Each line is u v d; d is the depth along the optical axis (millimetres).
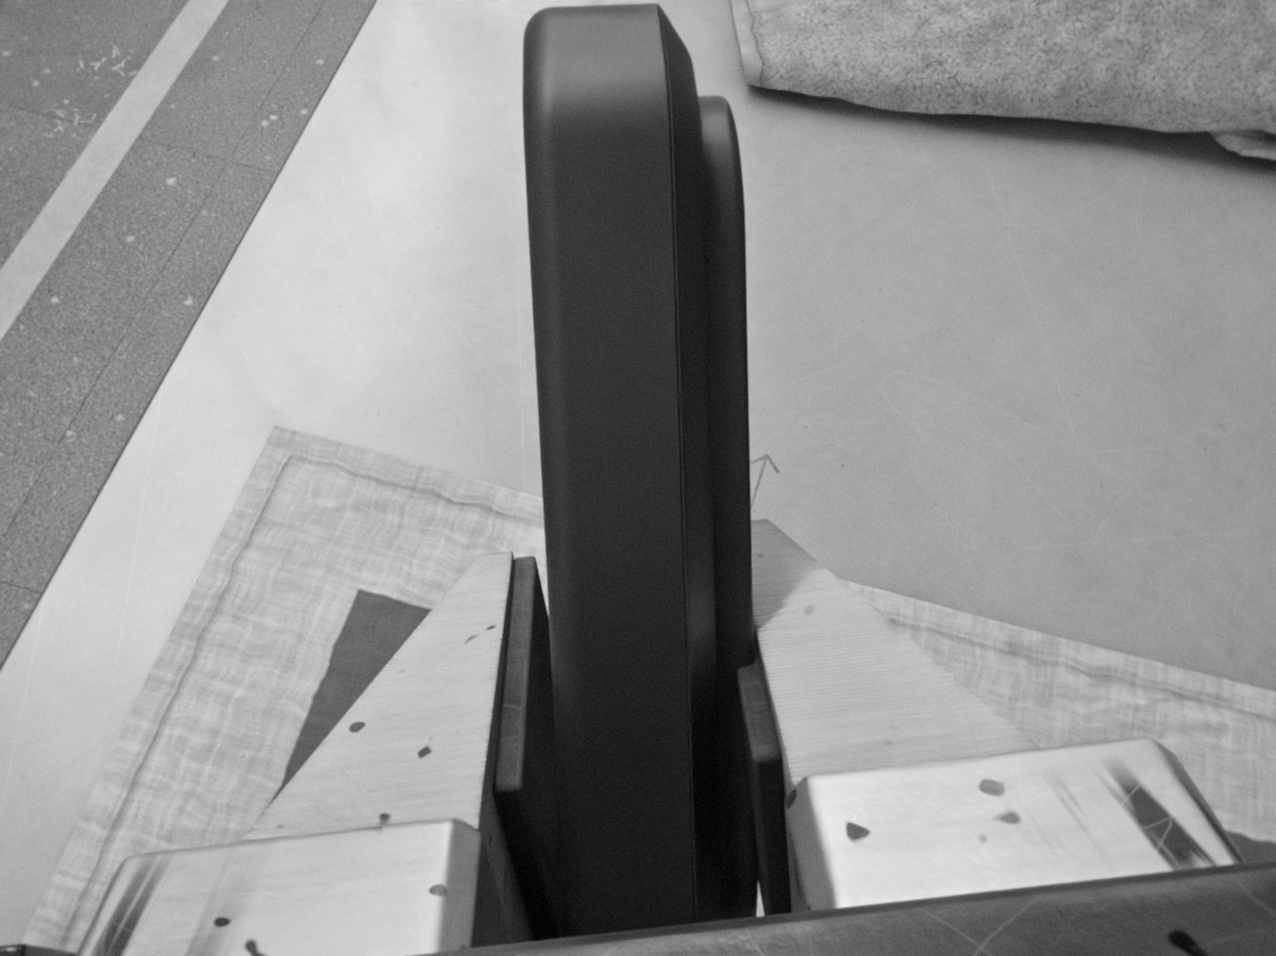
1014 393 369
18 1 1429
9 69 1369
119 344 1185
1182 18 412
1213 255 408
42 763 282
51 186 1284
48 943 261
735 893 80
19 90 1353
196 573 311
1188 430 367
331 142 397
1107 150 431
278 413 339
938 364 372
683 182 67
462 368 354
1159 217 415
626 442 69
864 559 333
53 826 275
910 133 426
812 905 54
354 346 354
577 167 66
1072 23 413
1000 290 390
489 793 70
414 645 83
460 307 366
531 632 85
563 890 76
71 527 1077
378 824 66
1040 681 317
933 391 366
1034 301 389
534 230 67
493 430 343
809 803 58
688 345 69
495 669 78
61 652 297
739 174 72
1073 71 414
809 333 373
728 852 80
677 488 70
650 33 69
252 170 1323
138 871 60
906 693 70
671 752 73
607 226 67
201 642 300
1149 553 343
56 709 289
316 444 334
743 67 436
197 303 1221
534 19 71
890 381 366
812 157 415
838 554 333
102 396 1152
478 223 384
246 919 56
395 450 337
